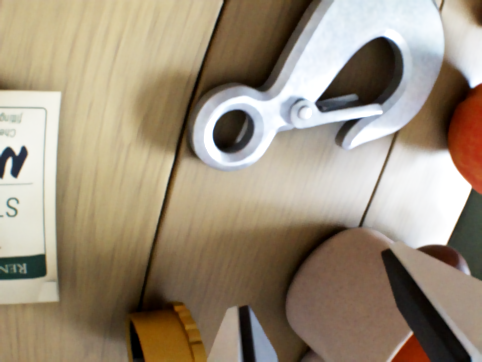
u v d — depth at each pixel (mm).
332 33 174
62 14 122
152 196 172
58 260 156
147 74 150
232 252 211
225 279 215
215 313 221
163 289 194
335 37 175
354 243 234
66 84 133
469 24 253
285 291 248
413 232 309
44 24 120
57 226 151
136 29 140
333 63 181
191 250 195
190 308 209
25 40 118
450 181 314
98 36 133
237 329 69
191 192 183
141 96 152
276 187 211
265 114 174
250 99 167
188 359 159
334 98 204
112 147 153
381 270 215
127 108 151
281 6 171
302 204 226
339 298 213
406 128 254
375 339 192
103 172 155
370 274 214
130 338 187
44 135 127
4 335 150
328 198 237
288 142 204
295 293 233
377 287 207
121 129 153
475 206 1818
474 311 51
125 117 152
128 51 142
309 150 214
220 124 178
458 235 1868
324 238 249
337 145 212
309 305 224
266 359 70
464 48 259
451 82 264
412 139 262
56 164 142
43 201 135
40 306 157
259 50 174
